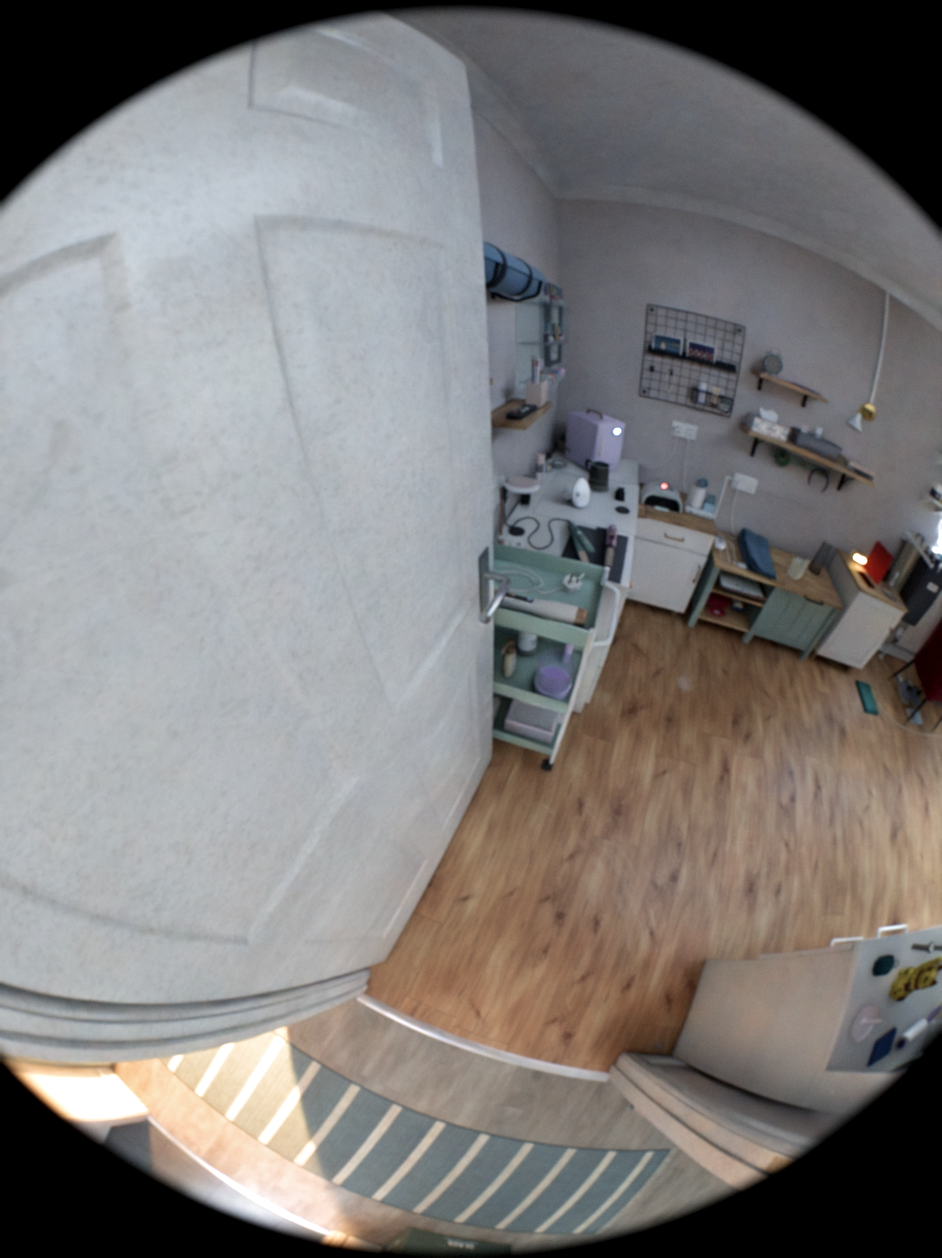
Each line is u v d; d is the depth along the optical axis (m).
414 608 0.525
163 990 0.182
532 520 1.355
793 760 1.275
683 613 2.012
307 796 0.395
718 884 0.996
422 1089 0.580
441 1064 0.659
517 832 1.274
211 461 0.194
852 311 0.598
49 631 0.122
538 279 0.703
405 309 0.296
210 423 0.182
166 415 0.152
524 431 1.356
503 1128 0.437
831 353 0.838
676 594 1.837
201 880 0.251
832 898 0.768
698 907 0.954
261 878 0.335
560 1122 0.430
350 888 0.566
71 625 0.135
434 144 0.177
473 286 0.379
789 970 0.416
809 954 0.391
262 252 0.146
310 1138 0.340
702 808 1.228
